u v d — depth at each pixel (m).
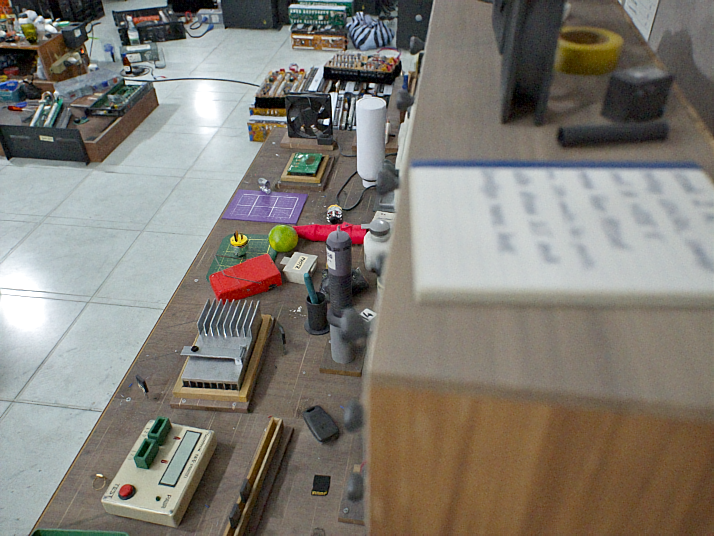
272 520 0.832
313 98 1.639
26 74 4.027
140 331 2.256
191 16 5.283
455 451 0.246
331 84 3.592
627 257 0.263
